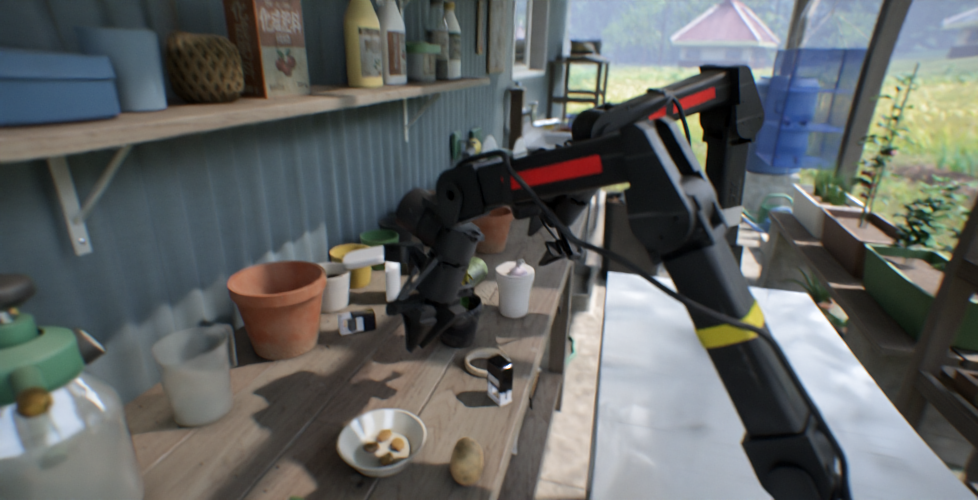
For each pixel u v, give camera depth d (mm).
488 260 1309
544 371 1969
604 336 924
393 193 1574
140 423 724
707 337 495
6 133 430
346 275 1021
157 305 812
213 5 869
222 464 654
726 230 502
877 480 626
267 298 807
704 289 485
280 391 794
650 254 504
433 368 854
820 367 847
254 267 912
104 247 716
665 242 478
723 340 486
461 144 2182
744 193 4342
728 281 475
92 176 690
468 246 670
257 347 870
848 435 696
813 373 831
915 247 2062
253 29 760
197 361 868
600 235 4021
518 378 831
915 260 2007
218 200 926
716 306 483
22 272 641
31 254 642
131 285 780
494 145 2370
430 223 673
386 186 1550
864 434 699
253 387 803
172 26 783
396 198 1627
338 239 1299
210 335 944
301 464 656
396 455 665
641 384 793
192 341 897
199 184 867
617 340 912
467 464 606
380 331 965
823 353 887
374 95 958
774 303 1064
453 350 906
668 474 625
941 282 1382
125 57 568
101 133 476
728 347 487
